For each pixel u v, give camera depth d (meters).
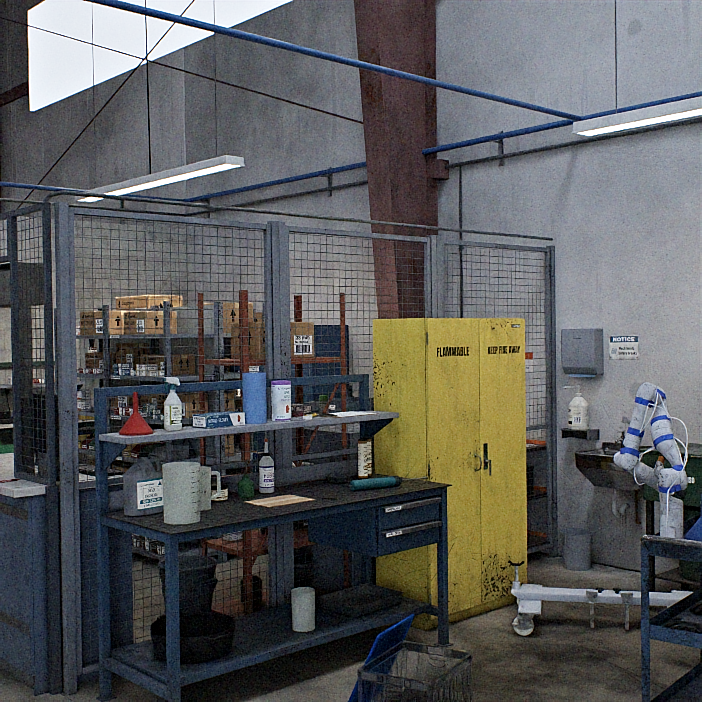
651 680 4.715
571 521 7.240
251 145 10.137
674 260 6.564
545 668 4.902
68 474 4.609
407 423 5.605
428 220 8.179
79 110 13.026
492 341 5.865
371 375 8.842
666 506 3.925
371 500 4.889
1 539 4.827
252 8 9.968
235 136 10.348
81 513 4.772
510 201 7.599
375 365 5.796
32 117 14.140
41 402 4.688
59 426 4.616
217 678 4.821
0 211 14.931
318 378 5.462
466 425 5.705
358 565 5.991
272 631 4.870
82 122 12.969
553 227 7.300
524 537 6.094
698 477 5.769
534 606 5.485
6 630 4.806
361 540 5.016
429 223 8.171
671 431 4.050
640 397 4.174
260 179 10.033
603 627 5.566
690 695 4.169
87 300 10.283
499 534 5.922
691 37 6.434
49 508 4.605
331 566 6.098
